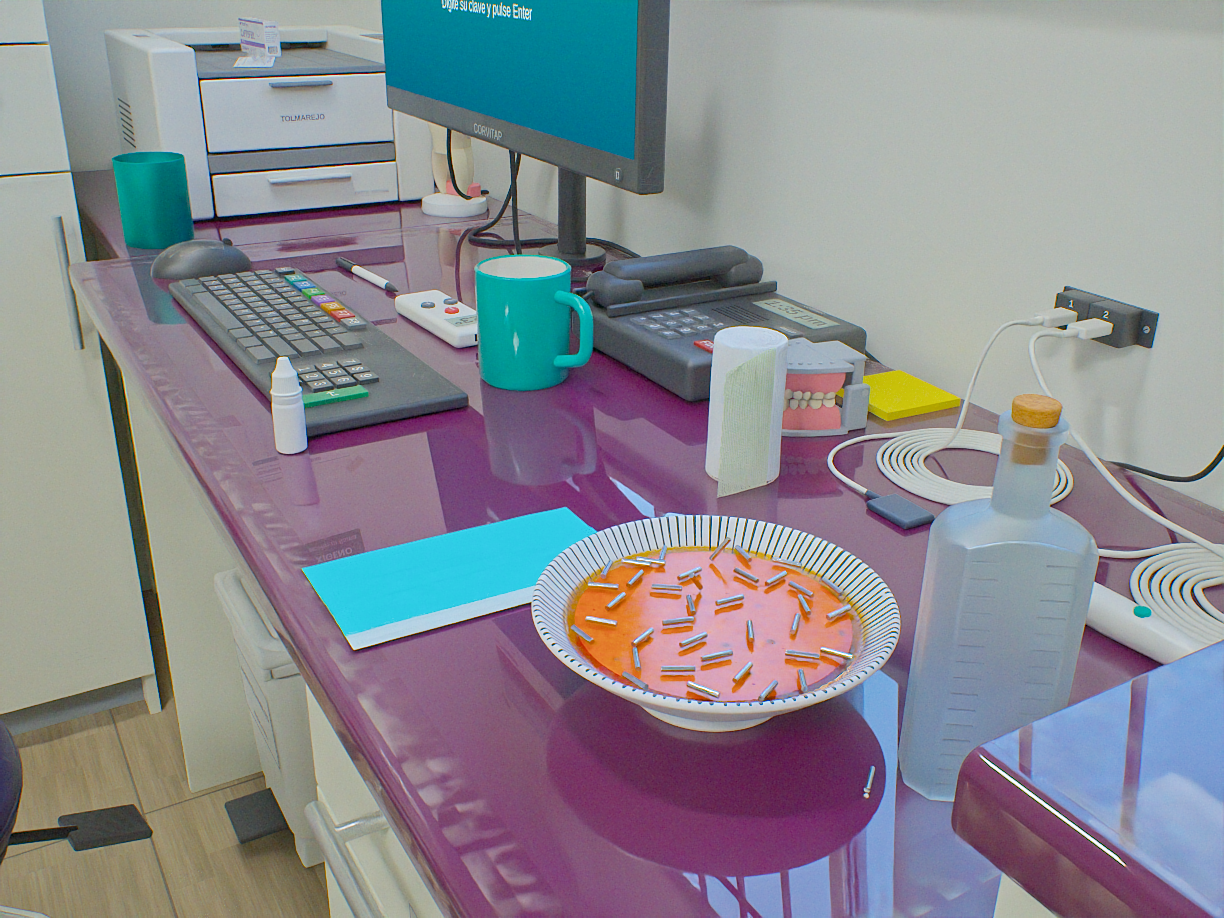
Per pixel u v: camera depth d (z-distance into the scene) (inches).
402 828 20.08
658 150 34.47
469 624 25.20
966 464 33.44
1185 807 11.43
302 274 48.74
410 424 35.44
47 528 62.40
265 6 74.17
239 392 37.65
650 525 25.49
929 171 38.40
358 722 22.05
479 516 29.90
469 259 53.67
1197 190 30.48
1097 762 12.04
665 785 20.51
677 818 19.74
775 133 44.82
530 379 38.00
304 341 40.25
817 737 21.82
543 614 22.08
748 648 21.84
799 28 42.51
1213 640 24.90
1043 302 35.43
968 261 37.69
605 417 36.24
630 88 33.95
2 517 61.02
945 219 38.19
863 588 23.46
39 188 56.47
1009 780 11.82
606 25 34.42
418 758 21.06
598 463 33.05
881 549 28.65
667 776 20.73
